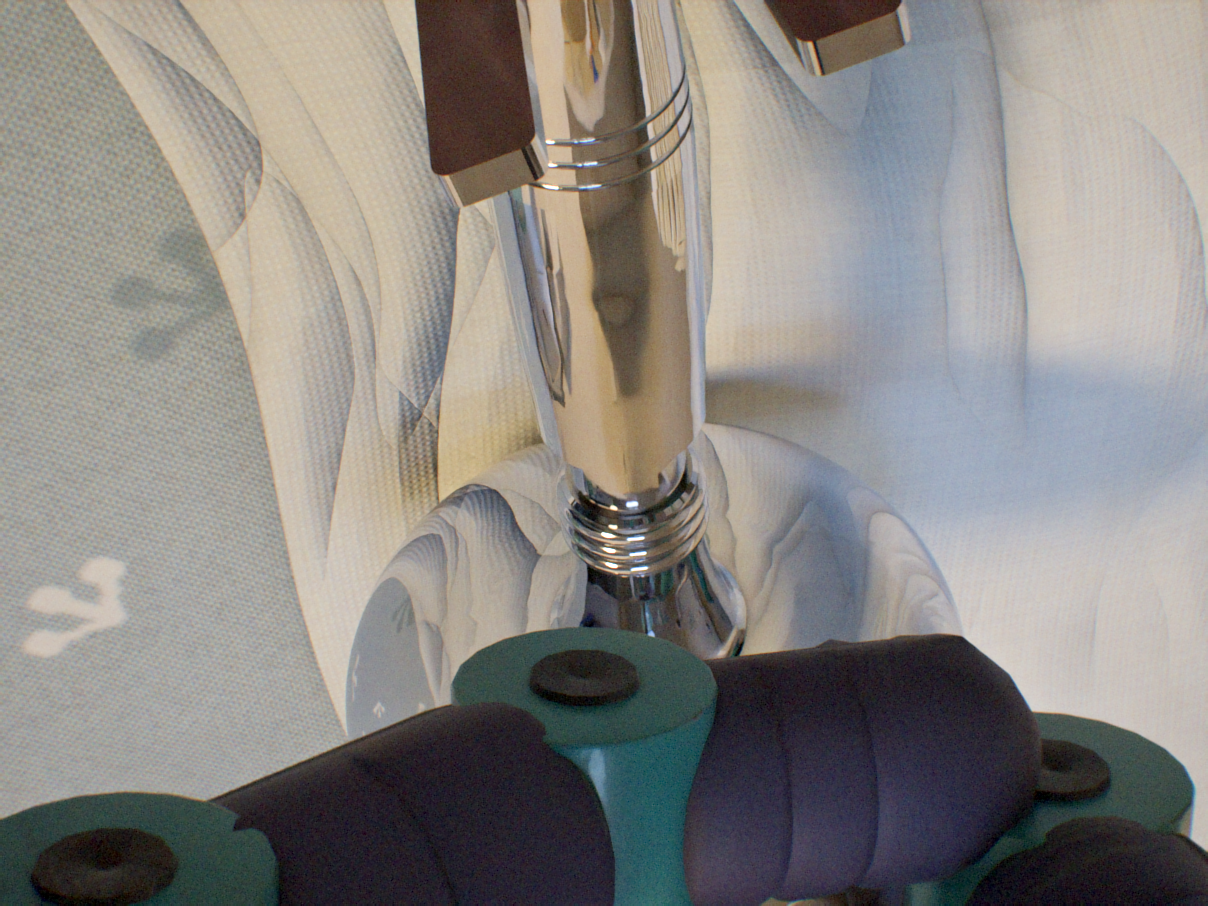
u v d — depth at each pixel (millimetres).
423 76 153
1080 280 302
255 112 252
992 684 124
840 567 270
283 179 259
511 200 206
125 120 253
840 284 293
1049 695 373
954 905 127
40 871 101
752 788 119
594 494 241
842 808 120
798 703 121
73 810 107
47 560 302
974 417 318
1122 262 301
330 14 245
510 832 111
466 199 149
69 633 313
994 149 279
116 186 259
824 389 308
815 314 297
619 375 220
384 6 245
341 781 110
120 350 278
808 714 121
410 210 266
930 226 288
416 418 293
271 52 247
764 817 119
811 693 122
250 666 327
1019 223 290
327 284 271
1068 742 133
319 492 298
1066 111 277
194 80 247
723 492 278
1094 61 272
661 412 227
